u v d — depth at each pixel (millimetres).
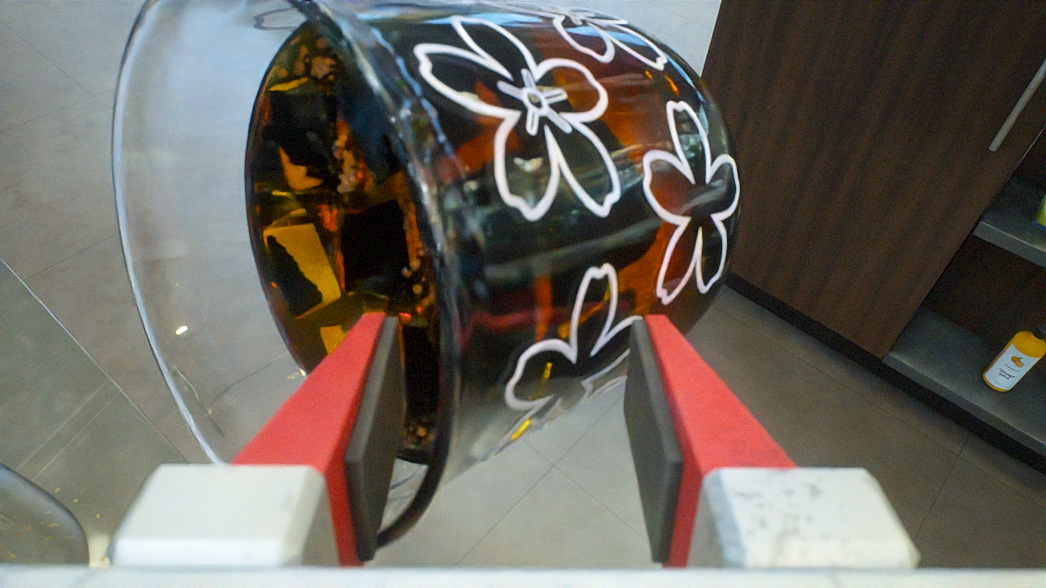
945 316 1614
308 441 80
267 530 63
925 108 1233
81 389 437
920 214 1336
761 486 68
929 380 1504
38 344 457
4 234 1794
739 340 1708
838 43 1272
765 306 1774
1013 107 1144
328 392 89
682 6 2843
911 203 1336
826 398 1610
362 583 52
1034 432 1423
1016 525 1430
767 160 1491
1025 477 1505
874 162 1342
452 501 1392
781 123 1426
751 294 1784
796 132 1415
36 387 436
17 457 405
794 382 1634
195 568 54
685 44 2642
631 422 109
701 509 72
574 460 1467
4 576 52
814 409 1588
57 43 2391
